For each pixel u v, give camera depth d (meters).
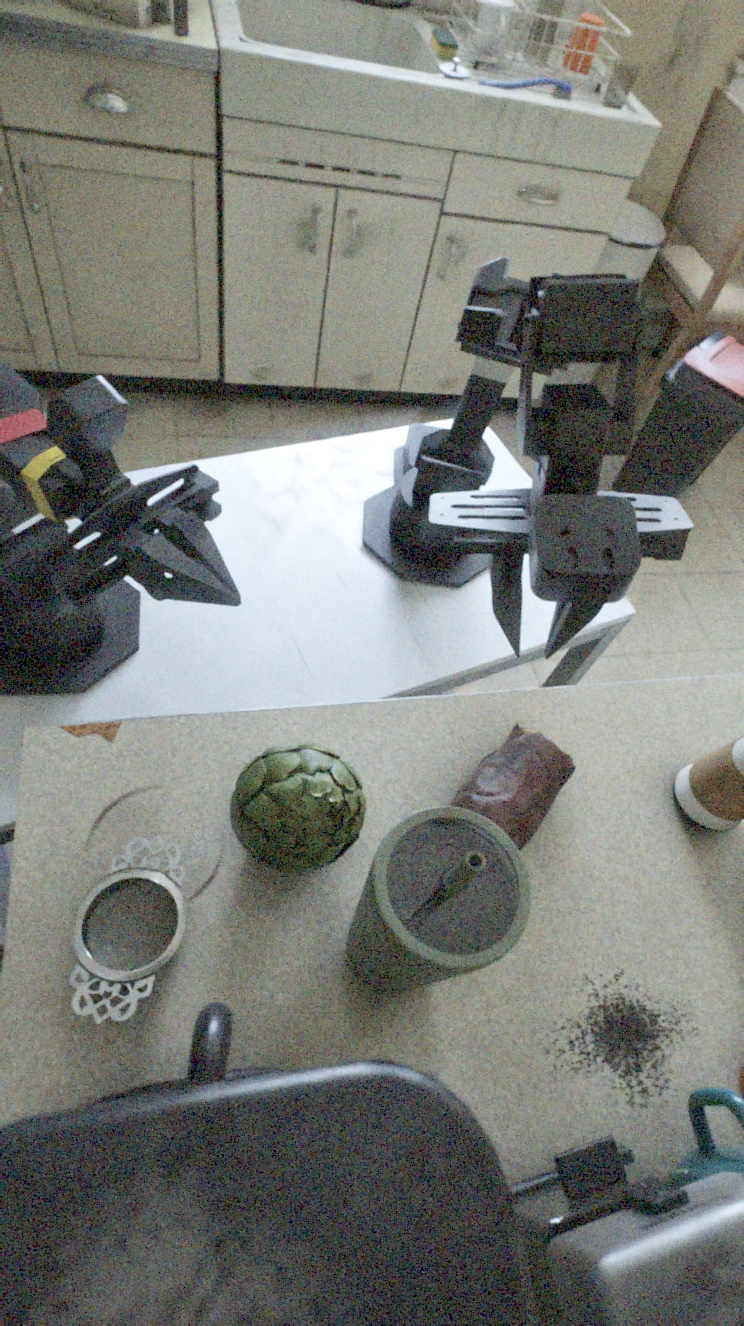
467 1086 0.463
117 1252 0.153
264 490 1.002
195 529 0.505
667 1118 0.476
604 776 0.621
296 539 0.961
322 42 1.792
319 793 0.449
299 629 0.876
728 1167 0.412
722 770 0.555
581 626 0.434
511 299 0.600
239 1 1.691
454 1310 0.159
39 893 0.478
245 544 0.937
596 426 0.337
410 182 1.712
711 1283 0.285
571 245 1.928
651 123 1.693
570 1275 0.300
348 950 0.481
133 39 1.381
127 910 0.482
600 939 0.537
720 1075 0.498
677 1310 0.278
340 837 0.456
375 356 2.111
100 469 0.496
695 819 0.597
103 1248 0.153
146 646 0.819
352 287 1.913
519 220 1.842
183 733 0.565
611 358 0.380
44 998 0.444
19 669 0.761
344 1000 0.478
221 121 1.548
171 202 1.667
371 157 1.649
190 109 1.513
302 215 1.730
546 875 0.557
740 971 0.544
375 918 0.350
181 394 2.195
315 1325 0.153
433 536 0.401
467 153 1.681
